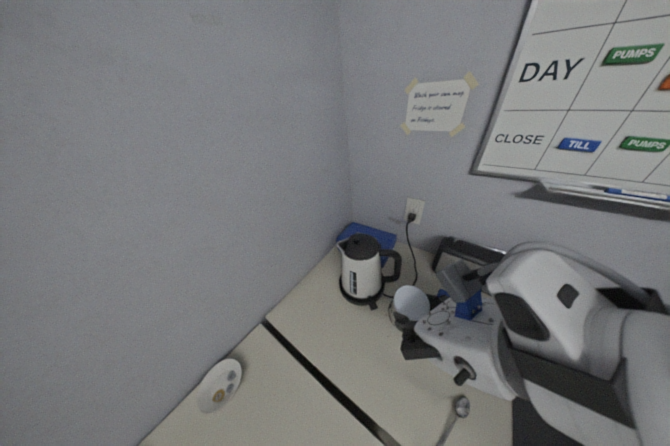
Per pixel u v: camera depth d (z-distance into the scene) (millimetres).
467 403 341
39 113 161
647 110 259
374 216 802
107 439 277
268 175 421
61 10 153
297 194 522
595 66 268
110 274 240
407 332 219
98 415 260
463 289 163
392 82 472
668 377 58
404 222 721
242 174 368
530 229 472
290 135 441
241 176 367
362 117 577
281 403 369
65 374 220
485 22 321
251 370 424
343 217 811
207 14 247
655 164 281
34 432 204
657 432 55
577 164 345
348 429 330
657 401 57
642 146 277
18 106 150
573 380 76
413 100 467
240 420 348
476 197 511
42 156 170
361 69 497
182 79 248
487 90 374
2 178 153
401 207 688
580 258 107
